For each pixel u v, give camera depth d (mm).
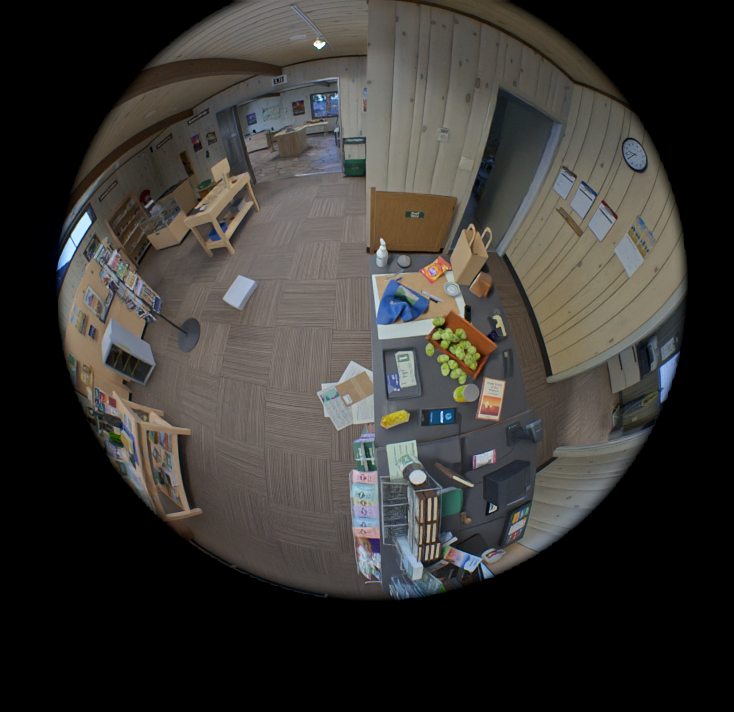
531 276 1794
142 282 862
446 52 534
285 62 1416
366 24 548
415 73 742
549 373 1333
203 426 1019
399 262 1103
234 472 815
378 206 1717
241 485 743
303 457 1058
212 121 2083
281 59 1220
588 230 884
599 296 808
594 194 697
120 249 1491
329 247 2383
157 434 563
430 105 963
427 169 1453
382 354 806
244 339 1639
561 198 1145
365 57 1676
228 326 1704
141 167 1630
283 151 4922
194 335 1568
